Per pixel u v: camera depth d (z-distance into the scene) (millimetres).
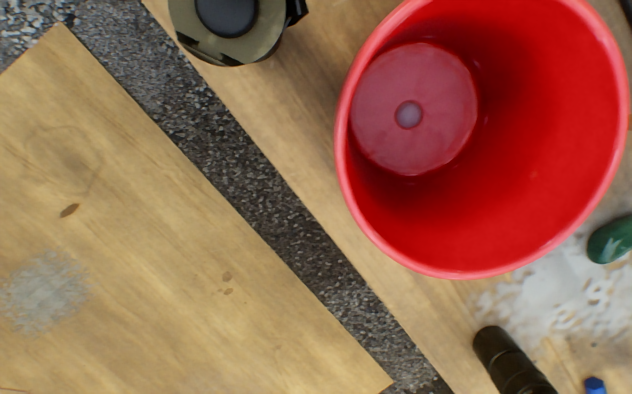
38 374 1177
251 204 1092
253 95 242
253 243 1119
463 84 242
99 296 1126
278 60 237
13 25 935
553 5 152
